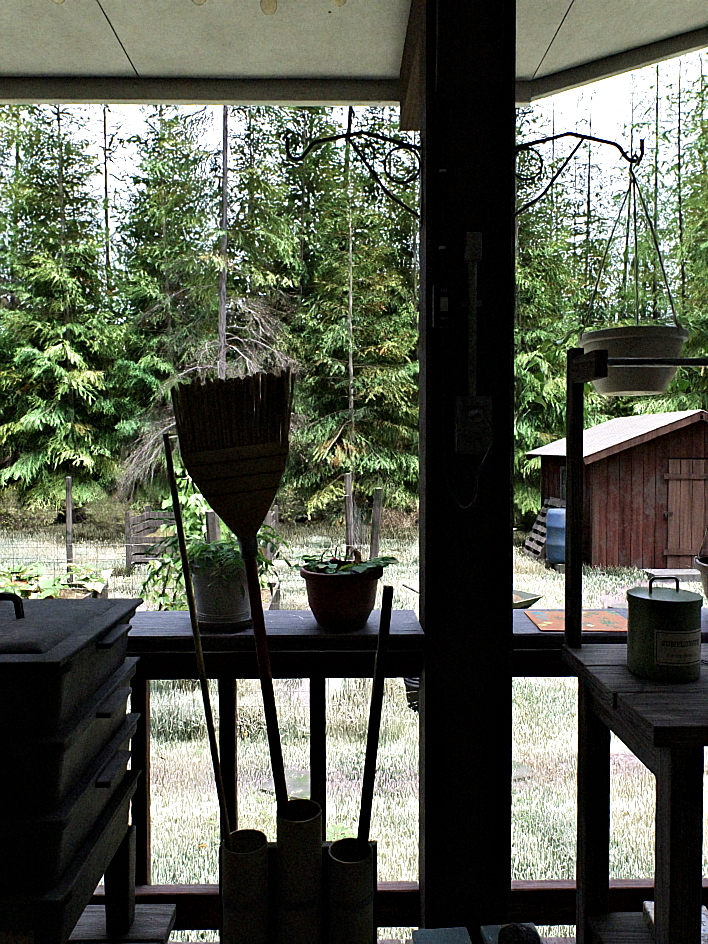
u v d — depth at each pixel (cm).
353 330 1906.0
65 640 107.0
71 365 2026.1
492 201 145.9
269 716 132.5
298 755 468.2
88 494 2054.9
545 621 158.8
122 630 118.8
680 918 102.3
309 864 130.8
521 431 1546.3
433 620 148.5
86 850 110.1
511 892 161.0
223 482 129.9
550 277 1684.9
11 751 97.2
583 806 137.9
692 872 102.1
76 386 1942.1
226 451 129.8
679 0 206.9
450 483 147.5
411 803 399.4
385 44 209.0
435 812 149.9
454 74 141.0
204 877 331.6
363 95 229.4
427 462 148.0
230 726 162.6
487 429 143.2
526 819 379.6
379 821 381.8
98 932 133.4
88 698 113.4
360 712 514.8
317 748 163.2
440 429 147.1
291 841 130.2
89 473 2063.5
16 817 98.9
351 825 380.0
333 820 385.1
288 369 130.6
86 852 109.6
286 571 1162.8
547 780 435.0
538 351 1658.3
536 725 519.1
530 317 1721.2
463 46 140.8
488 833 150.3
